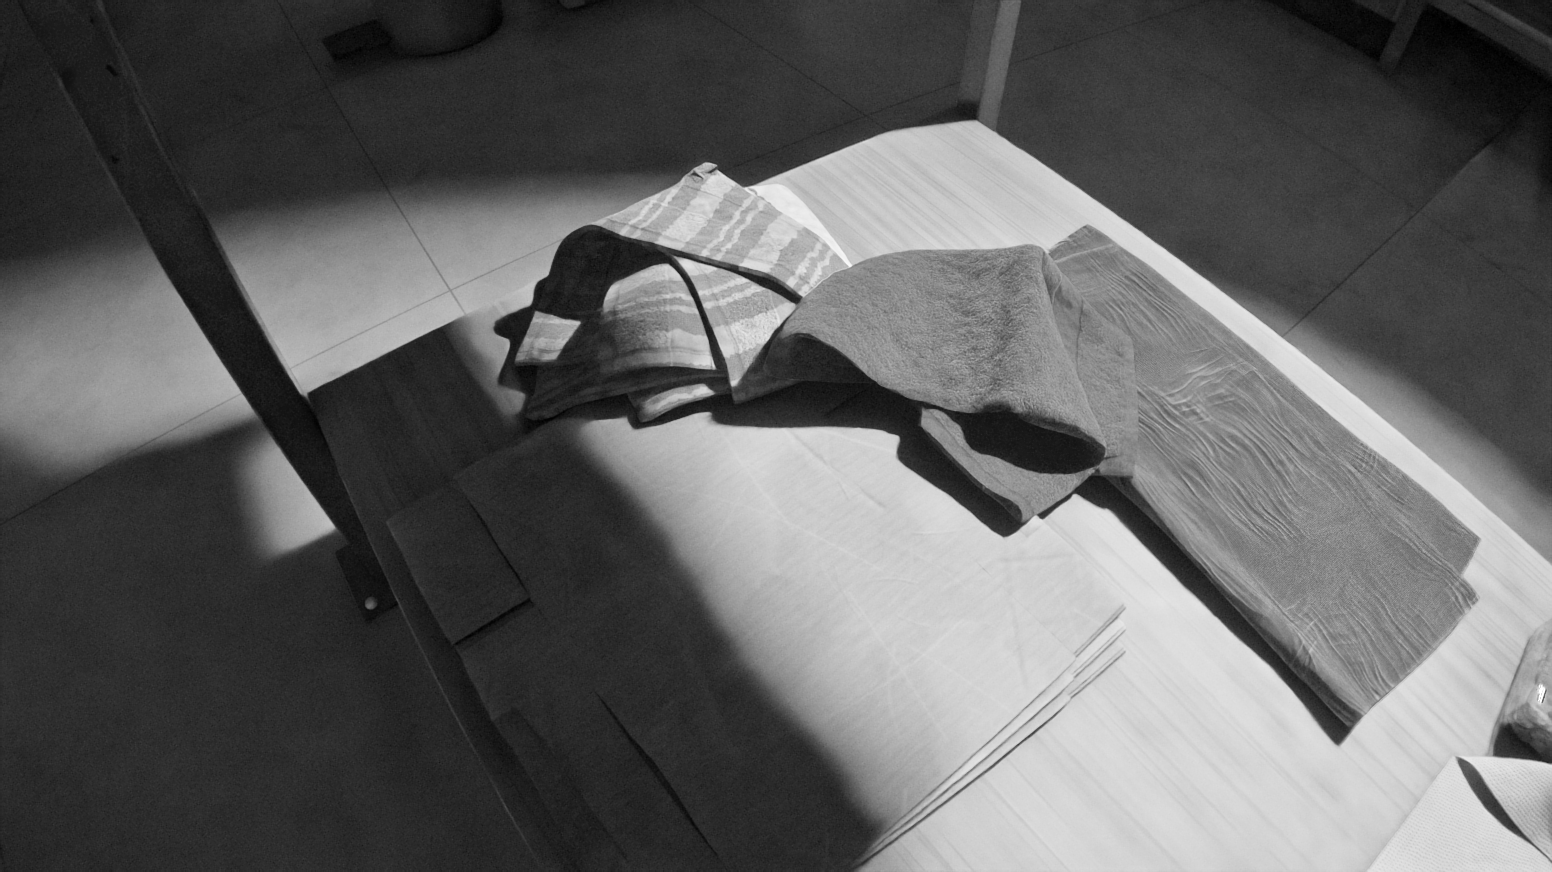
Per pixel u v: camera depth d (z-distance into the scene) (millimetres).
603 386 510
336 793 559
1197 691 428
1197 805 387
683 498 472
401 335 857
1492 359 896
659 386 506
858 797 370
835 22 1329
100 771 543
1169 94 1240
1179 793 392
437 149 1077
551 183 1027
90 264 929
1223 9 1491
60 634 613
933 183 705
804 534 461
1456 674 428
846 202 683
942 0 1407
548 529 455
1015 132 1134
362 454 510
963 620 430
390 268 923
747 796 369
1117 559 481
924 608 434
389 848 537
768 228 556
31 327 854
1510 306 965
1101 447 495
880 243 651
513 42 1273
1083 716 420
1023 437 510
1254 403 556
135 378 807
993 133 760
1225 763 401
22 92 1253
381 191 1017
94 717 571
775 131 1110
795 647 420
